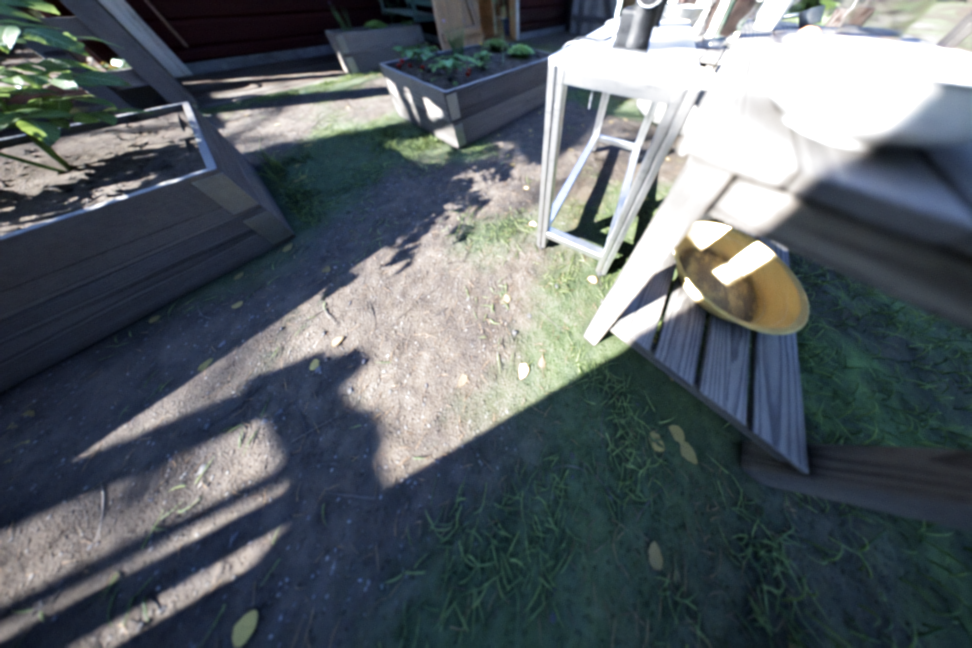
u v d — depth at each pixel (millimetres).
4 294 589
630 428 639
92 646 414
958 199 191
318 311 829
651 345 594
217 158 863
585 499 550
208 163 794
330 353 740
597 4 4551
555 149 670
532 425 639
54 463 558
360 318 818
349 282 904
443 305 858
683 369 557
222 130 1678
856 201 196
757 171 230
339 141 1636
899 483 347
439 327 807
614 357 759
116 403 636
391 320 816
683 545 511
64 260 633
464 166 1477
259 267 940
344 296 866
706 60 1554
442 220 1146
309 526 510
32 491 529
